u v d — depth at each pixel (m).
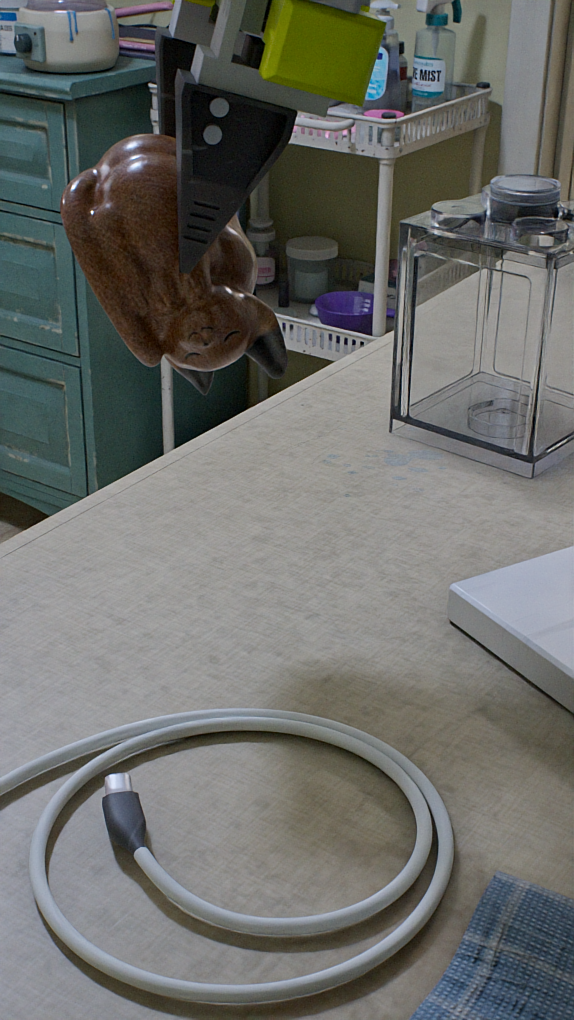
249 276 0.473
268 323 0.472
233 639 0.501
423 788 0.420
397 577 0.543
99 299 0.446
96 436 2.273
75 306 2.176
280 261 2.442
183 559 0.553
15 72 2.051
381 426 0.673
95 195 0.449
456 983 0.356
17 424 2.362
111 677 0.479
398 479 0.621
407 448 0.650
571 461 0.640
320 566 0.550
